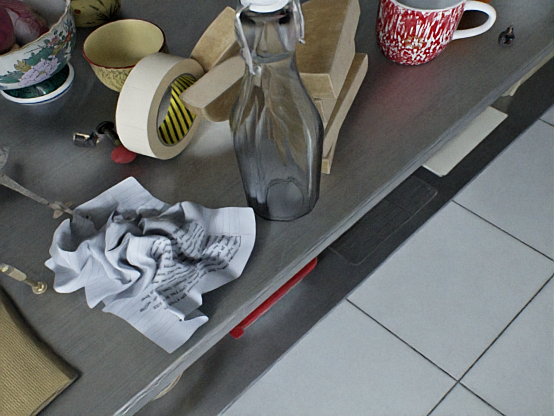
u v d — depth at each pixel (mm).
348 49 424
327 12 432
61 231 429
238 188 503
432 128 531
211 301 442
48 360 412
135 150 480
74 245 453
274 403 1196
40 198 496
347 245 1168
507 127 1325
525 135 1572
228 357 1047
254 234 452
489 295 1309
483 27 546
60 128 555
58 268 464
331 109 432
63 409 401
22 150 542
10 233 488
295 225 478
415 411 1172
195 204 474
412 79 569
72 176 520
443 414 1166
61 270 464
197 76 498
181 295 430
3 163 504
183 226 453
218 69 494
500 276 1335
